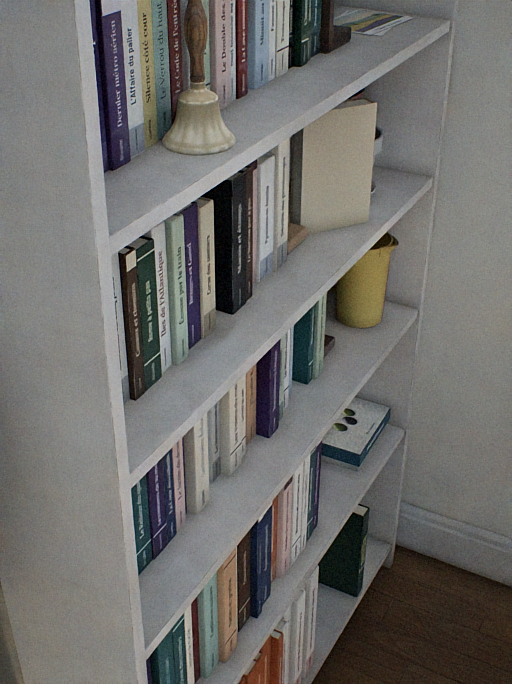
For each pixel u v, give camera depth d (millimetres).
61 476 1013
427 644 2043
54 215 831
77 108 761
